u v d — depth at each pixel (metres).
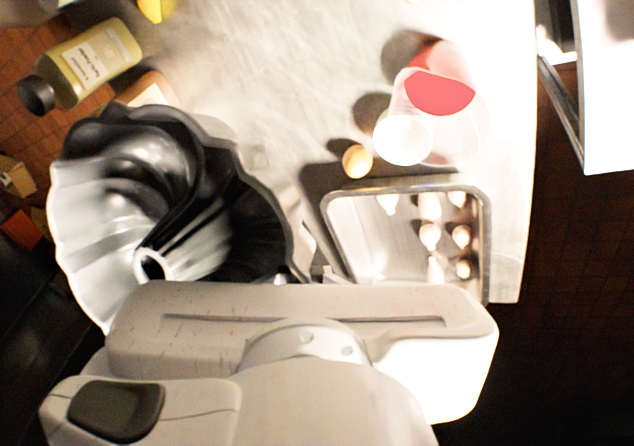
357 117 0.491
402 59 0.409
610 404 2.821
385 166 0.540
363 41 0.407
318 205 0.652
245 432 0.075
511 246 0.574
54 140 2.349
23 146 2.582
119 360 0.130
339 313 0.171
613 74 0.451
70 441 0.075
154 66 0.524
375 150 0.524
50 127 2.243
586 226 1.485
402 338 0.135
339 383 0.090
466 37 0.362
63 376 3.628
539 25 0.870
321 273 0.236
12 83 2.004
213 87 0.525
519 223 0.532
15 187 3.002
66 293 4.263
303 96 0.492
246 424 0.077
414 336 0.136
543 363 2.543
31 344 3.963
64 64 0.390
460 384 0.143
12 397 3.526
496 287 0.665
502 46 0.355
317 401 0.082
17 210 3.707
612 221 1.407
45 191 3.064
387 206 0.564
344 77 0.451
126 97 0.471
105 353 0.145
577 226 1.505
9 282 3.774
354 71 0.441
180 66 0.511
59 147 2.396
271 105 0.520
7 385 3.558
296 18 0.408
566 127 0.698
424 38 0.380
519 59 0.358
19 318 3.853
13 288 3.818
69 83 0.401
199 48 0.478
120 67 0.474
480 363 0.142
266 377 0.092
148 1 0.411
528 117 0.404
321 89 0.475
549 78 0.827
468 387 0.145
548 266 1.759
